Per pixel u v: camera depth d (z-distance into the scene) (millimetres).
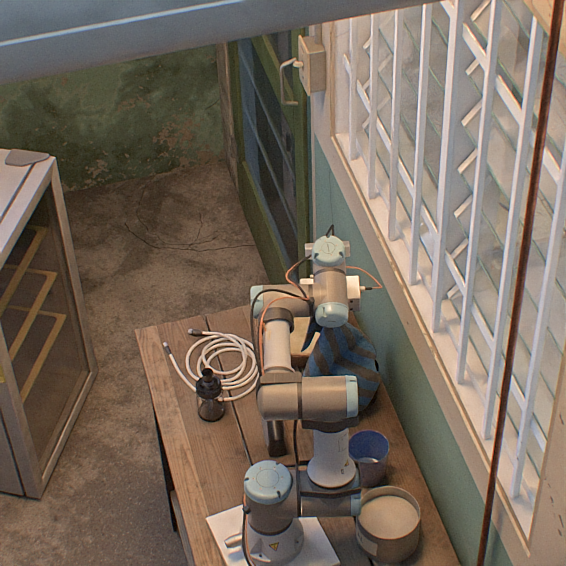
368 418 2818
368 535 2522
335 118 2865
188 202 4494
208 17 825
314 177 3211
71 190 4553
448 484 2550
